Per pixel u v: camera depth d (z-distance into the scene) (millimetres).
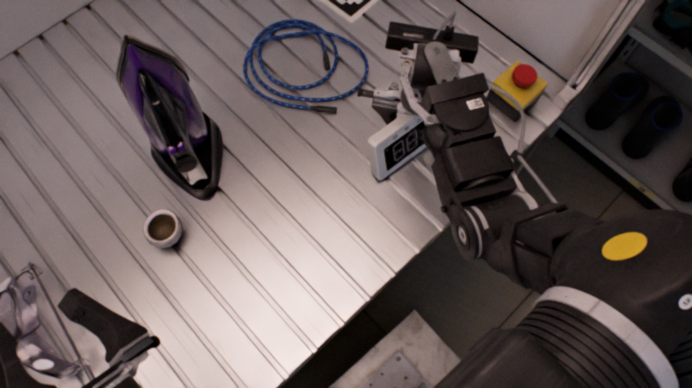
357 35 986
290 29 993
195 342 754
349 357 1469
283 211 851
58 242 817
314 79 945
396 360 1004
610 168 1647
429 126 601
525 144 894
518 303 1531
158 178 863
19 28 953
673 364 330
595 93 1669
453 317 1515
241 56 967
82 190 866
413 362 1012
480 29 992
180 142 664
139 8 1017
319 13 1009
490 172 567
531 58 964
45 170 870
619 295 322
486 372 282
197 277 795
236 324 765
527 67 859
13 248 813
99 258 807
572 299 332
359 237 824
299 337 758
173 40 983
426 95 602
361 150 885
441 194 604
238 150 885
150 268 801
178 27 996
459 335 1493
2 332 424
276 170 869
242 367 740
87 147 888
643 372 301
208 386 729
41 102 927
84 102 926
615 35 769
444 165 587
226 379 733
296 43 979
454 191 576
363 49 973
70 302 501
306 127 903
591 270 353
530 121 907
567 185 1688
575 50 884
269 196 863
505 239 486
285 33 989
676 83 1623
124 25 999
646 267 325
